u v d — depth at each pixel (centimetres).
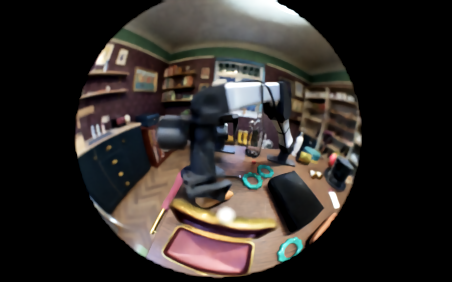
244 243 8.5
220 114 15.5
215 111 14.2
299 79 138.7
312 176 24.1
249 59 147.8
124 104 84.4
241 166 39.5
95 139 27.9
